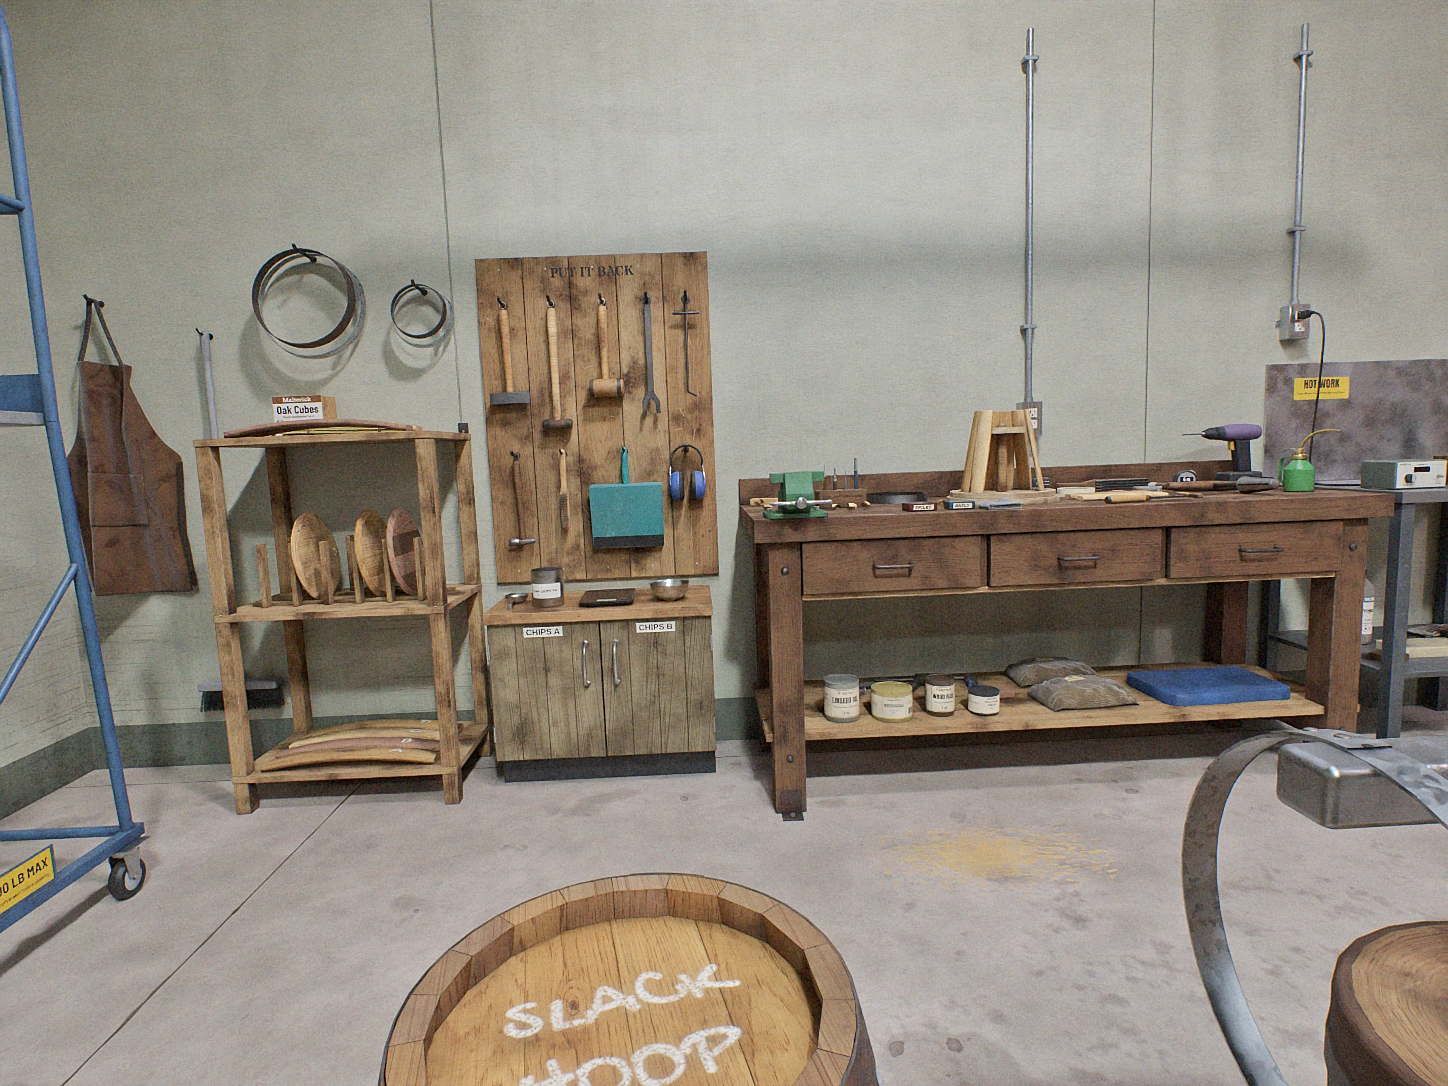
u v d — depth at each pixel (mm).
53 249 2529
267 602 2361
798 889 1829
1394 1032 590
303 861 2044
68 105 2481
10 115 1646
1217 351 2684
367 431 2432
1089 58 2561
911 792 2315
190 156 2510
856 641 2762
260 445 2297
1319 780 503
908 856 1956
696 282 2583
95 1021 1468
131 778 2641
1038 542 2124
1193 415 2707
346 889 1901
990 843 2003
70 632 2649
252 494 2639
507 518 2653
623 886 659
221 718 2724
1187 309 2665
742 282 2609
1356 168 2628
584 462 2639
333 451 2631
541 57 2509
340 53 2489
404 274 2573
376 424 2234
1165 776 2352
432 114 2519
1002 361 2666
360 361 2600
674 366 2612
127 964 1637
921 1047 1333
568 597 2571
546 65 2512
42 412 1743
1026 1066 1283
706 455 2649
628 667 2394
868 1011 1424
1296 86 2591
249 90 2493
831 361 2648
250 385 2598
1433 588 2806
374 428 2429
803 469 2687
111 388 2563
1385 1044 579
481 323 2577
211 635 2689
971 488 2334
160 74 2479
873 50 2538
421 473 2234
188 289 2557
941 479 2679
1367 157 2625
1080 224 2621
